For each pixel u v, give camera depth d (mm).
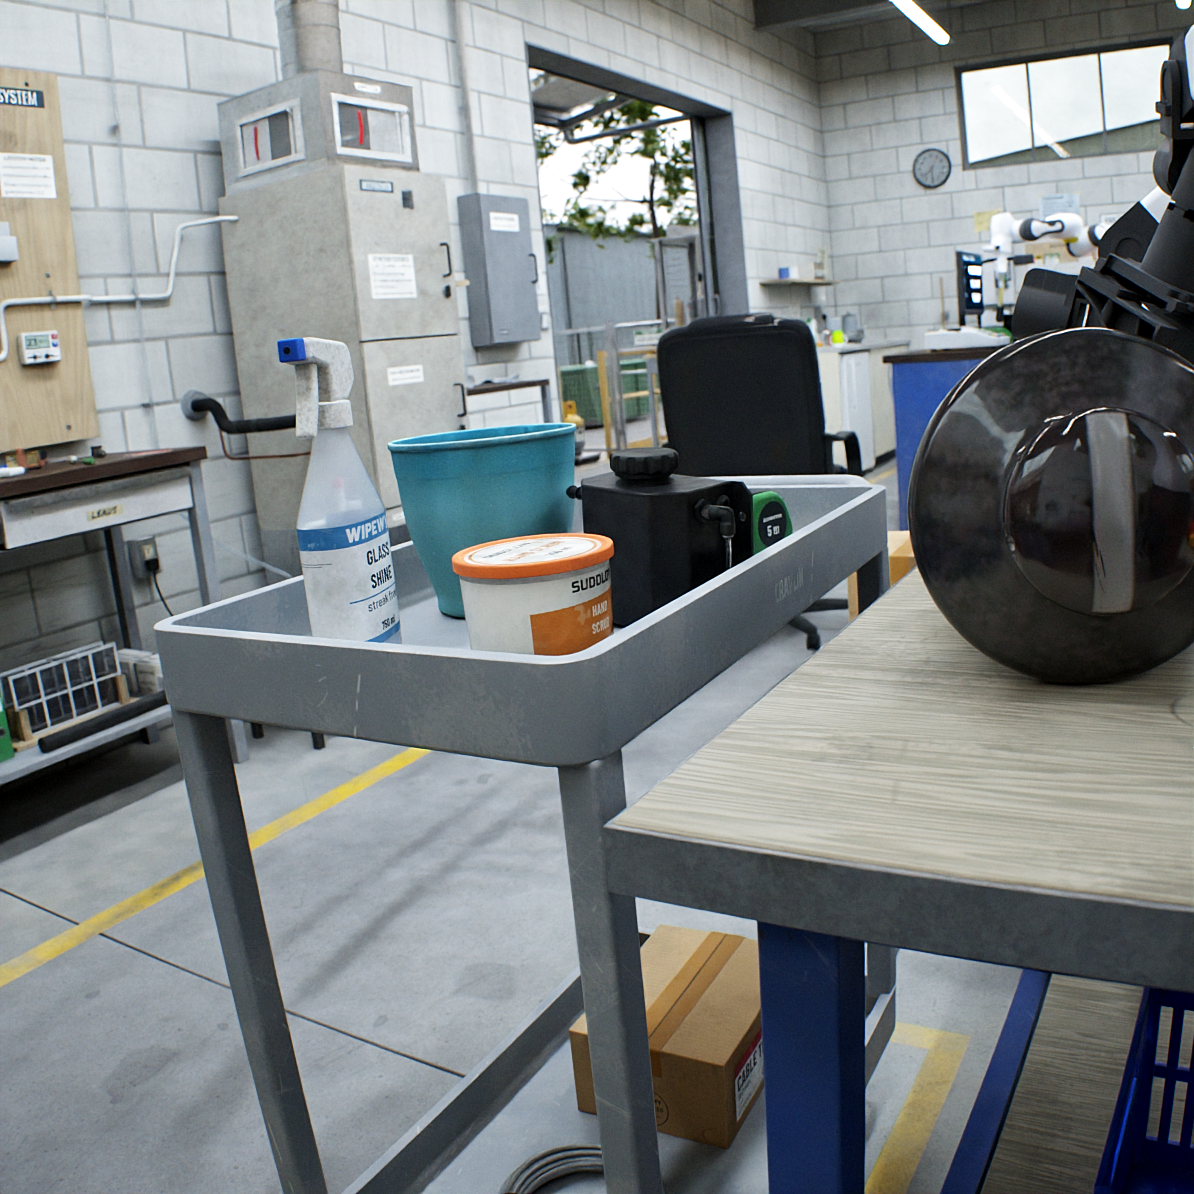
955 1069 1423
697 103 6439
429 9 4231
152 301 3188
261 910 916
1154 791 473
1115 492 555
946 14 7572
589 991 700
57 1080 1545
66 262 2860
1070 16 7127
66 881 2250
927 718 600
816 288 8173
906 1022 1546
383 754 2908
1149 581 556
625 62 5612
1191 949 378
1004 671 664
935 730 581
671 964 1323
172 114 3201
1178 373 585
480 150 4567
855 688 664
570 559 750
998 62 7533
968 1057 1445
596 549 784
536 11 4887
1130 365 588
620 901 685
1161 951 384
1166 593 560
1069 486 557
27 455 2585
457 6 4311
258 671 777
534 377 4971
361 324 3086
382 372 3170
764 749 581
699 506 866
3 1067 1579
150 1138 1409
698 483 893
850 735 588
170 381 3263
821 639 3598
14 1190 1301
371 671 718
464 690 679
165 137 3185
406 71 4135
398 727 716
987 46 7480
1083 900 397
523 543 836
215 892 893
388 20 4027
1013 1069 1142
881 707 626
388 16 4025
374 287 3125
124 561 3050
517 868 2183
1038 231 4332
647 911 1964
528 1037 1323
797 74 7821
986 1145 1031
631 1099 708
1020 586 606
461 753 695
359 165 3164
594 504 908
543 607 753
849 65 8042
